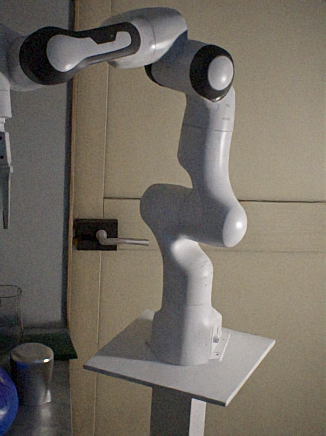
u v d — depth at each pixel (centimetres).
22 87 176.9
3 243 243.5
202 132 206.2
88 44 173.9
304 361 277.4
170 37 192.1
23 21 226.2
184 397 223.0
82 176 251.0
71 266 258.8
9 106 173.2
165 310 219.0
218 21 242.8
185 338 218.1
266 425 283.0
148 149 251.8
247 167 256.3
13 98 231.8
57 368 222.3
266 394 279.6
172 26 192.3
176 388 209.2
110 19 186.6
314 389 280.8
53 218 242.8
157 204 213.3
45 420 201.1
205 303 217.8
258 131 253.4
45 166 238.2
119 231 257.1
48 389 207.1
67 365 223.9
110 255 260.3
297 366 277.7
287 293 269.7
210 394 207.6
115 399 274.8
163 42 191.1
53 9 226.0
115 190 254.5
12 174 237.9
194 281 214.2
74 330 265.1
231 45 245.2
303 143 255.8
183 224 210.0
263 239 262.4
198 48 196.8
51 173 238.9
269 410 281.5
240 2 241.9
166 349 219.9
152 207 214.1
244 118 251.8
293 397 280.9
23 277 247.1
